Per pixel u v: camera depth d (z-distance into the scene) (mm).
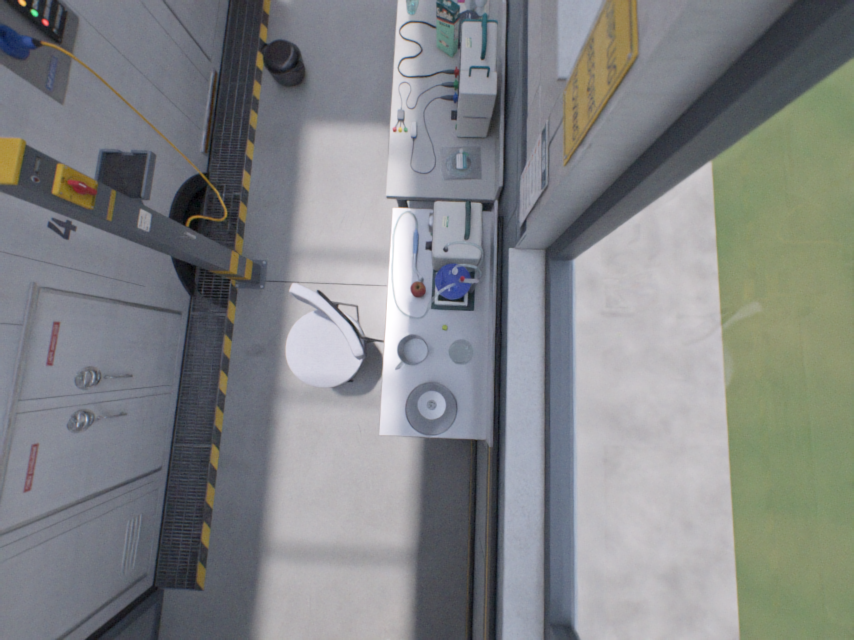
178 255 1527
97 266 1524
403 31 1344
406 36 1341
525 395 926
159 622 1869
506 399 929
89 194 1056
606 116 445
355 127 2226
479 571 1415
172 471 1973
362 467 1971
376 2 2337
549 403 890
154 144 1795
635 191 545
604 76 448
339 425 1999
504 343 1081
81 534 1502
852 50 293
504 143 1232
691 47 343
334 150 2208
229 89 2273
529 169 823
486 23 1050
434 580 1897
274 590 1894
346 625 1871
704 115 394
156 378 1869
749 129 394
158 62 1799
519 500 894
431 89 1314
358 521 1935
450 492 1952
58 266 1369
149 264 1795
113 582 1664
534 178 774
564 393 889
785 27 302
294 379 2032
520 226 901
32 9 1232
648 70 372
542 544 881
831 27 274
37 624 1347
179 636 1867
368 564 1908
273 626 1872
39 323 1312
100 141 1515
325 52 2293
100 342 1552
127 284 1673
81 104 1430
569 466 867
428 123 1297
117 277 1620
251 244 2134
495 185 1239
